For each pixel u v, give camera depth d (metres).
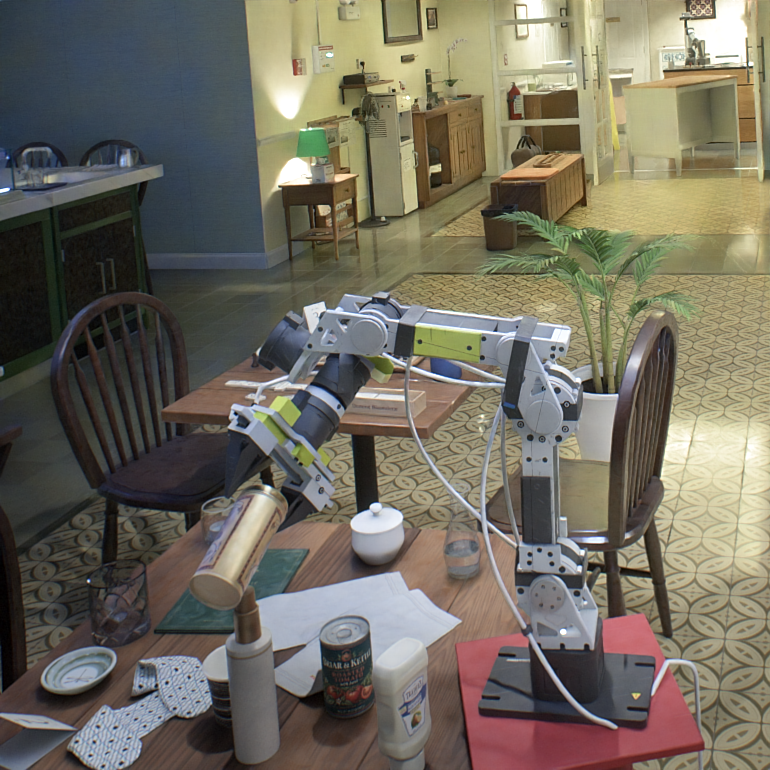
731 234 7.394
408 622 1.538
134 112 7.341
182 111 7.250
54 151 6.523
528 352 1.243
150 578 1.713
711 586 2.919
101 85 7.387
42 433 4.376
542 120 10.715
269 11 7.382
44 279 5.083
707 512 3.348
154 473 2.837
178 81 7.237
